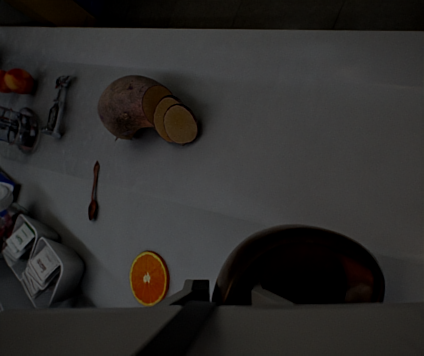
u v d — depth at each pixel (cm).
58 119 53.7
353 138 23.6
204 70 35.2
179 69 38.0
